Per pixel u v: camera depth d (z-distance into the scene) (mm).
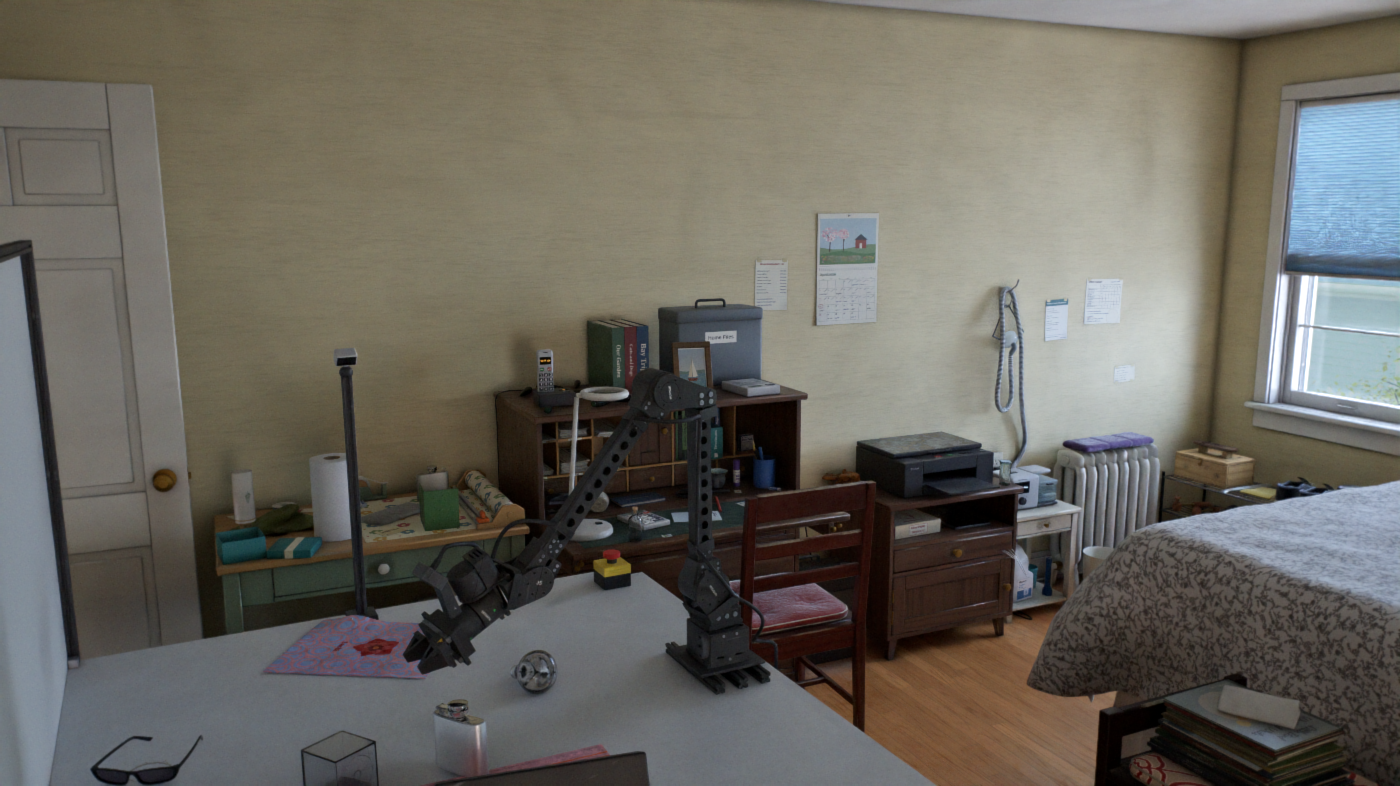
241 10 3110
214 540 3314
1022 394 4560
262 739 1776
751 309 3681
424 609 2348
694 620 2025
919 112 4165
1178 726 2336
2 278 1664
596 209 3668
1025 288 4535
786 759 1705
